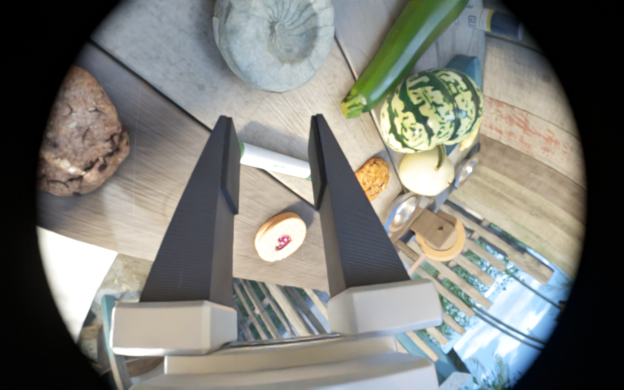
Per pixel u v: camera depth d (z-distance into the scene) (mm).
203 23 144
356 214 72
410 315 55
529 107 411
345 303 58
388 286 59
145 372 1293
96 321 1132
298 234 314
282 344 63
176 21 134
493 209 883
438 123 223
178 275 59
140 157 166
